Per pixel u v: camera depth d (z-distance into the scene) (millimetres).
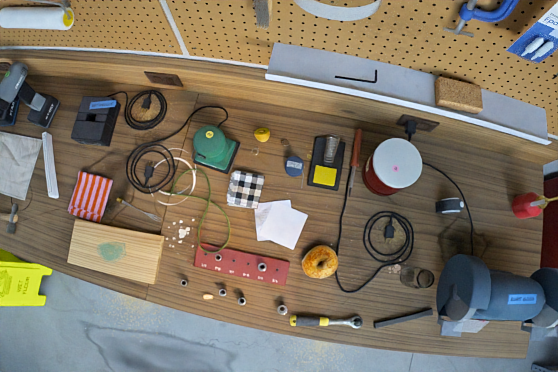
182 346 1666
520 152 897
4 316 1692
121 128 984
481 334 825
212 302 867
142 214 923
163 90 1010
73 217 924
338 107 925
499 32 499
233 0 596
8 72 773
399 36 600
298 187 933
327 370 1627
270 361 1645
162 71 903
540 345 1597
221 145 835
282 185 935
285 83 863
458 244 885
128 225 917
